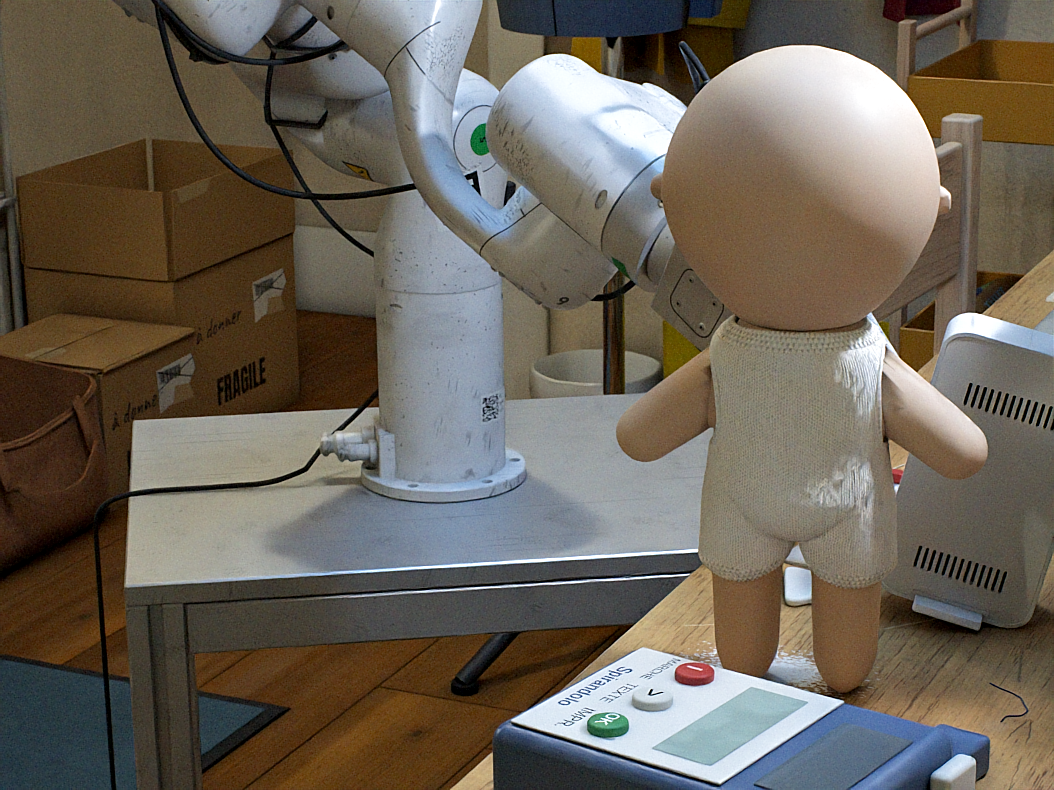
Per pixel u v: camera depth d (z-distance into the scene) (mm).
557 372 3527
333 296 4849
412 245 1747
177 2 1412
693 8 2925
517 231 1383
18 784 2780
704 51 3312
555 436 1938
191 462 1887
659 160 1280
